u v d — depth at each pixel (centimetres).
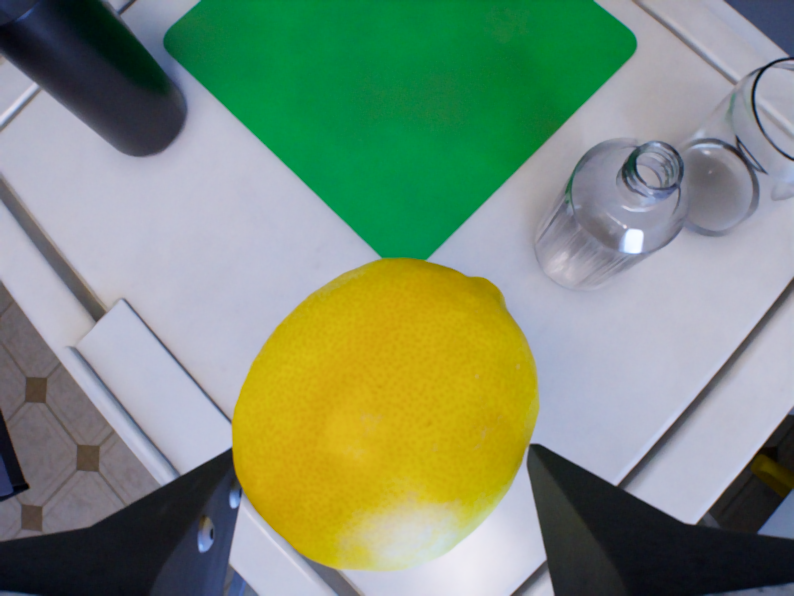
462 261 41.3
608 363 39.4
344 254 41.9
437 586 37.8
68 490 131.9
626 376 39.2
